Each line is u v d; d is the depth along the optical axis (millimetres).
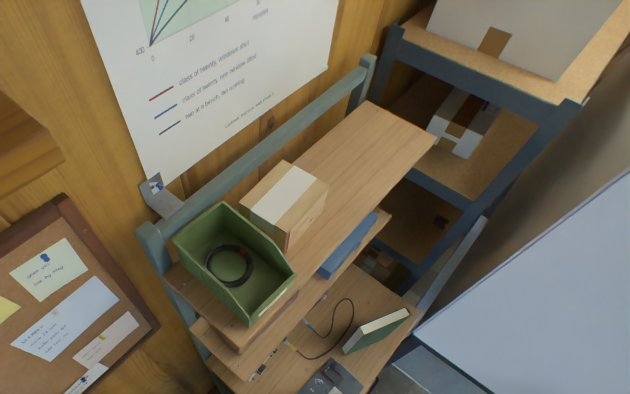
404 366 1711
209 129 552
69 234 455
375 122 765
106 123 408
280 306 555
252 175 754
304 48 614
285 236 546
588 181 681
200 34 430
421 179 997
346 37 704
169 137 496
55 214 411
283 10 516
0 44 289
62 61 333
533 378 1019
